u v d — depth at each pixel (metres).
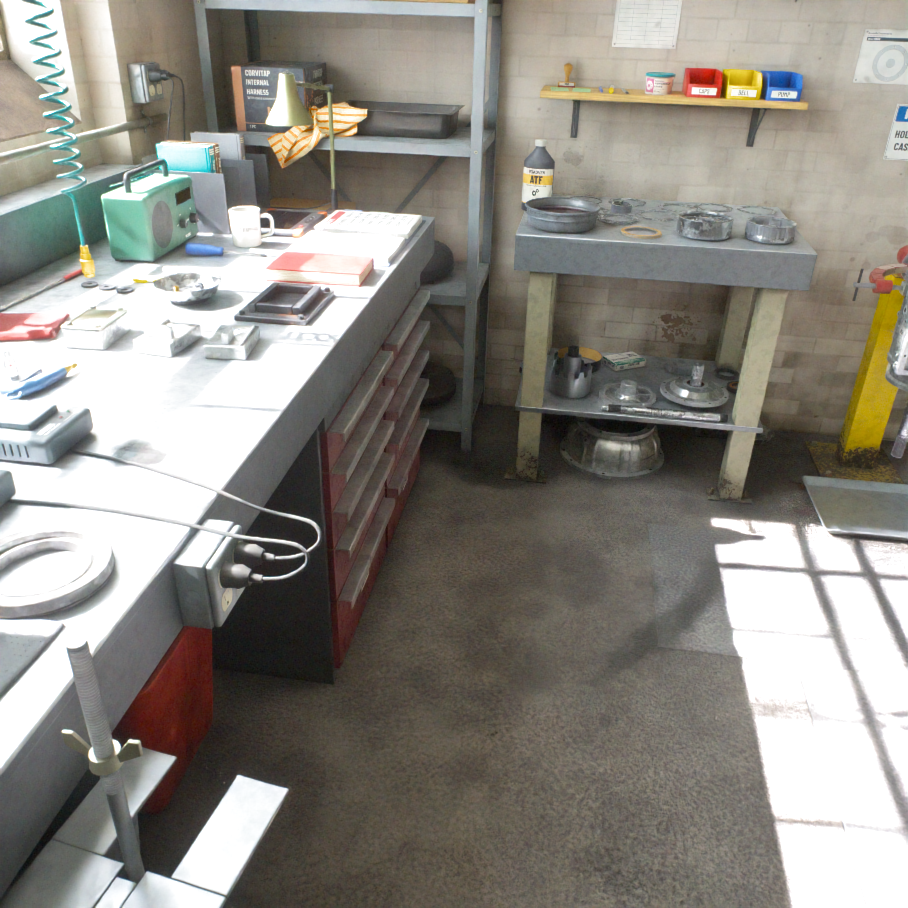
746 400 2.726
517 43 2.881
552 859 1.685
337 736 1.950
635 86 2.888
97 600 0.956
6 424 1.221
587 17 2.810
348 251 2.210
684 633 2.286
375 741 1.940
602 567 2.559
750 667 2.189
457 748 1.928
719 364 3.194
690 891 1.632
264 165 2.627
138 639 0.976
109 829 0.841
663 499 2.919
